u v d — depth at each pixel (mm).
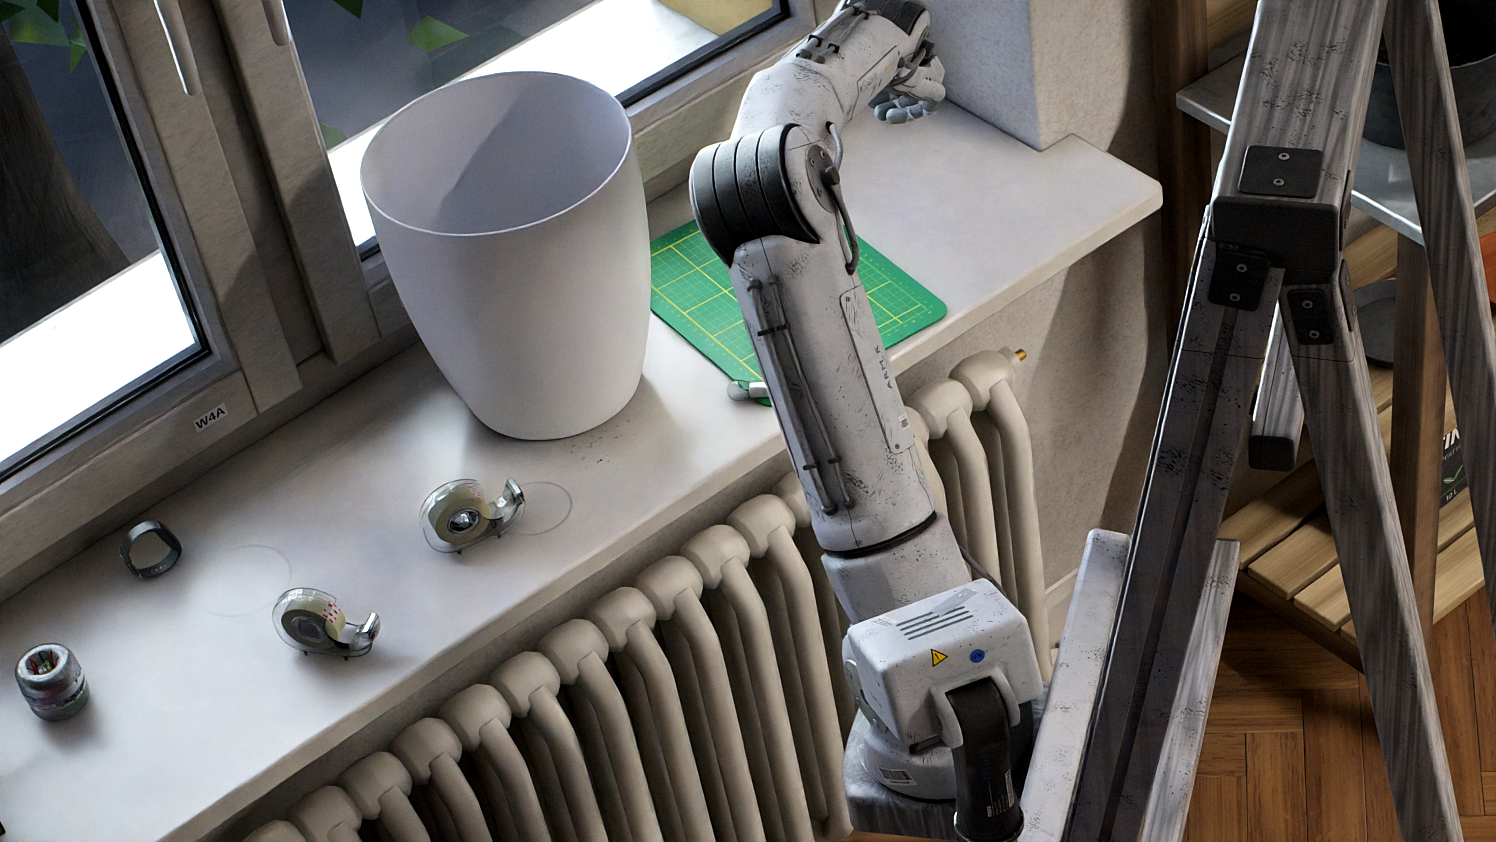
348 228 2755
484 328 2651
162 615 2711
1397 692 1948
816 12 3023
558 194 2819
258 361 2768
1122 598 1922
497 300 2619
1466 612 3727
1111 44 3041
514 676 2827
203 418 2760
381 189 2690
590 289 2651
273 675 2654
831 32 2487
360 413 2869
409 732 2789
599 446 2817
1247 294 1672
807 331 2318
